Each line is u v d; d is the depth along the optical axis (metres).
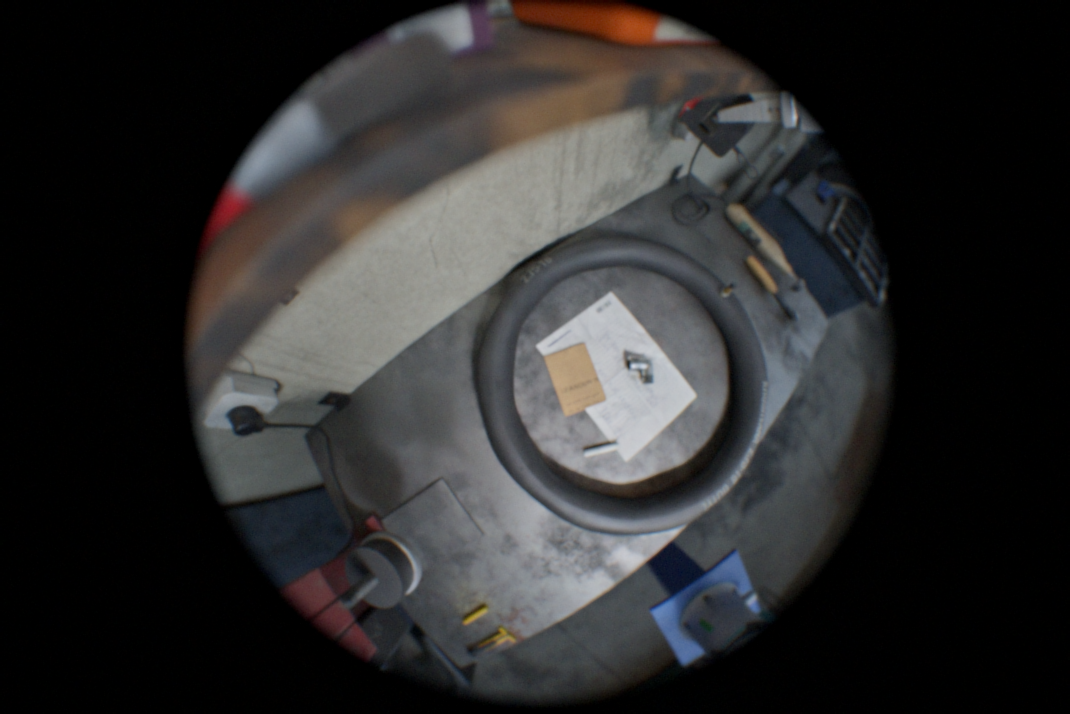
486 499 0.377
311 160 0.054
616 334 0.447
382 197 0.062
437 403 0.419
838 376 1.239
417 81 0.052
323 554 0.483
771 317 0.455
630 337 0.445
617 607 0.953
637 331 0.448
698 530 1.052
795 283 0.448
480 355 0.383
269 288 0.054
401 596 0.195
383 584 0.197
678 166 0.511
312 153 0.052
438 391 0.425
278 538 0.393
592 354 0.438
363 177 0.053
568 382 0.422
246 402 0.205
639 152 0.387
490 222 0.337
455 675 0.561
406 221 0.247
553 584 0.335
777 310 0.459
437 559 0.342
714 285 0.407
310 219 0.050
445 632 0.303
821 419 1.168
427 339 0.450
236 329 0.052
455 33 0.063
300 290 0.064
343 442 0.399
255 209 0.053
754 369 0.367
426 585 0.331
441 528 0.358
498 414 0.353
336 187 0.051
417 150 0.056
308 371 0.304
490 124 0.063
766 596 0.884
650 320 0.454
